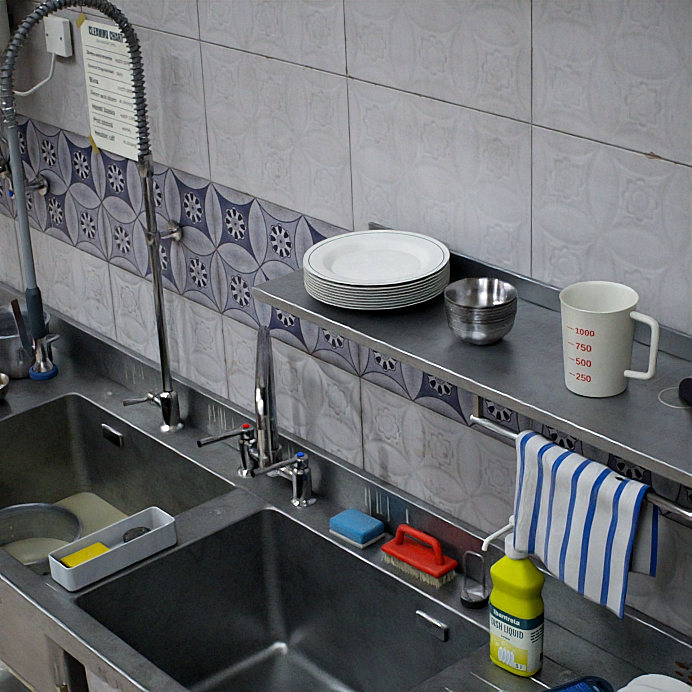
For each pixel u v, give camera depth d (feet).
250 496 10.514
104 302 12.149
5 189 12.873
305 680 10.485
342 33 8.930
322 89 9.235
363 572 9.781
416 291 8.230
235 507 10.390
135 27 10.578
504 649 8.553
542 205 8.140
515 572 8.321
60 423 12.113
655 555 7.130
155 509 10.086
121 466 11.886
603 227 7.855
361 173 9.208
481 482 9.265
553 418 7.170
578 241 8.022
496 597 8.471
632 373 7.261
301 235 9.866
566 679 8.512
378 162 9.055
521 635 8.425
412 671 9.711
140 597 9.841
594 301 7.439
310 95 9.342
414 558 9.493
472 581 9.453
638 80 7.366
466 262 8.661
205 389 11.296
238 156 10.122
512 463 8.991
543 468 7.374
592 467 7.129
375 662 10.007
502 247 8.479
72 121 11.649
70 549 9.718
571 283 8.159
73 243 12.240
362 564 9.761
